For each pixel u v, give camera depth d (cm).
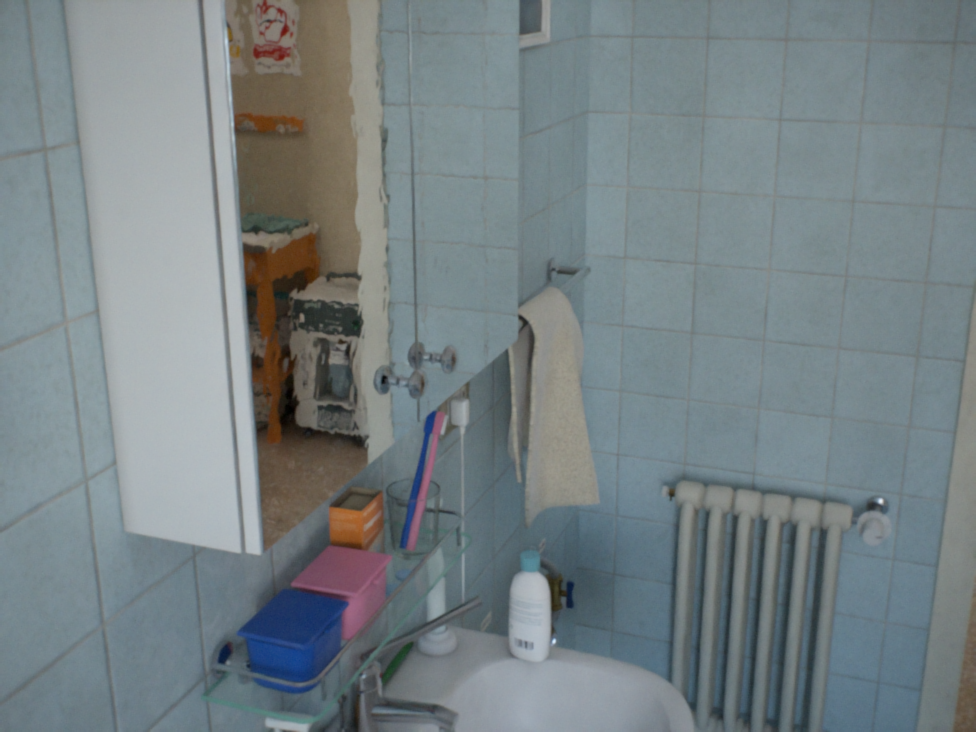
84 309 106.0
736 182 238.7
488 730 176.1
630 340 257.2
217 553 131.2
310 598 134.7
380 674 154.6
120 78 99.1
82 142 102.4
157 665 122.9
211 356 104.5
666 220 246.3
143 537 118.1
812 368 244.8
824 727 269.1
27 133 97.0
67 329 104.2
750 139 235.2
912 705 259.7
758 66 230.4
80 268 104.8
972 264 227.5
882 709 262.6
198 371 105.5
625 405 262.3
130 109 99.7
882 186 229.0
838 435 247.2
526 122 210.2
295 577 148.9
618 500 270.1
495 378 210.3
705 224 243.6
